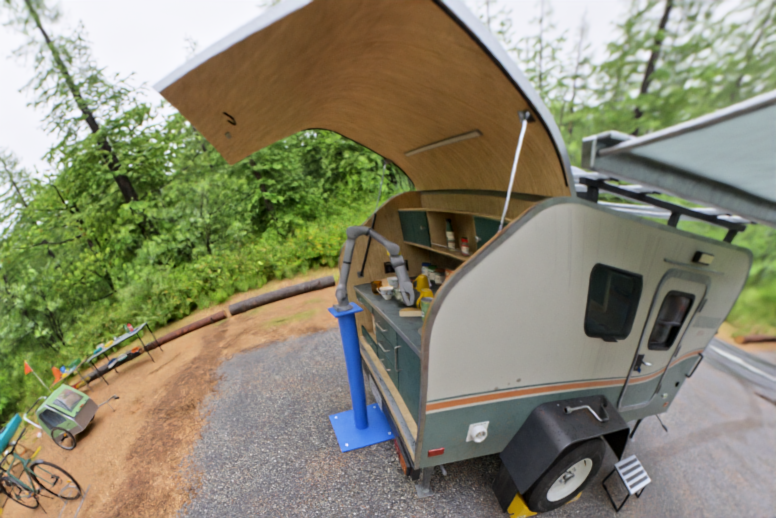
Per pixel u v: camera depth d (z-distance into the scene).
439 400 0.891
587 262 0.287
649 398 0.487
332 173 6.306
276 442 2.264
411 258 1.513
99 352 4.889
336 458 1.945
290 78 0.253
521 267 0.447
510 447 0.995
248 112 0.459
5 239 5.113
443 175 0.701
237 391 3.032
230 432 2.569
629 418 0.666
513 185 0.355
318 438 2.132
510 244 0.406
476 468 1.485
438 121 0.302
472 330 0.665
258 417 2.569
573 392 0.717
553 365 0.663
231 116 0.425
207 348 4.403
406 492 1.583
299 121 0.680
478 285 0.548
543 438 0.791
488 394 0.836
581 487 0.899
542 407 0.803
